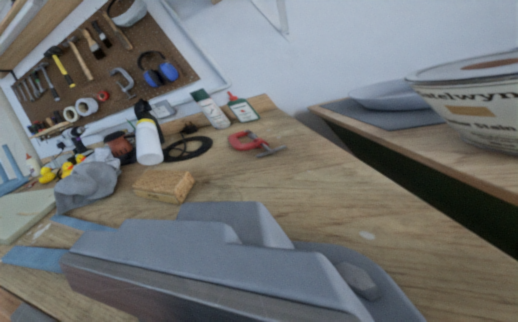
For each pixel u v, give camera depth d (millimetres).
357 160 214
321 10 453
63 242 279
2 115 1303
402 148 229
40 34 951
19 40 932
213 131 534
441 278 104
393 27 402
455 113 184
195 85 640
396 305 94
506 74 151
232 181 266
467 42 360
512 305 88
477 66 180
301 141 300
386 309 94
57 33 950
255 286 58
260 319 50
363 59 432
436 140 217
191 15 607
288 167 249
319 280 53
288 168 247
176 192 262
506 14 335
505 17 336
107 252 96
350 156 225
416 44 390
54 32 960
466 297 95
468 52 361
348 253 123
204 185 283
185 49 636
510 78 148
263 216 128
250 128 445
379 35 414
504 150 170
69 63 907
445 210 267
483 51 353
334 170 213
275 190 217
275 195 210
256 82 548
